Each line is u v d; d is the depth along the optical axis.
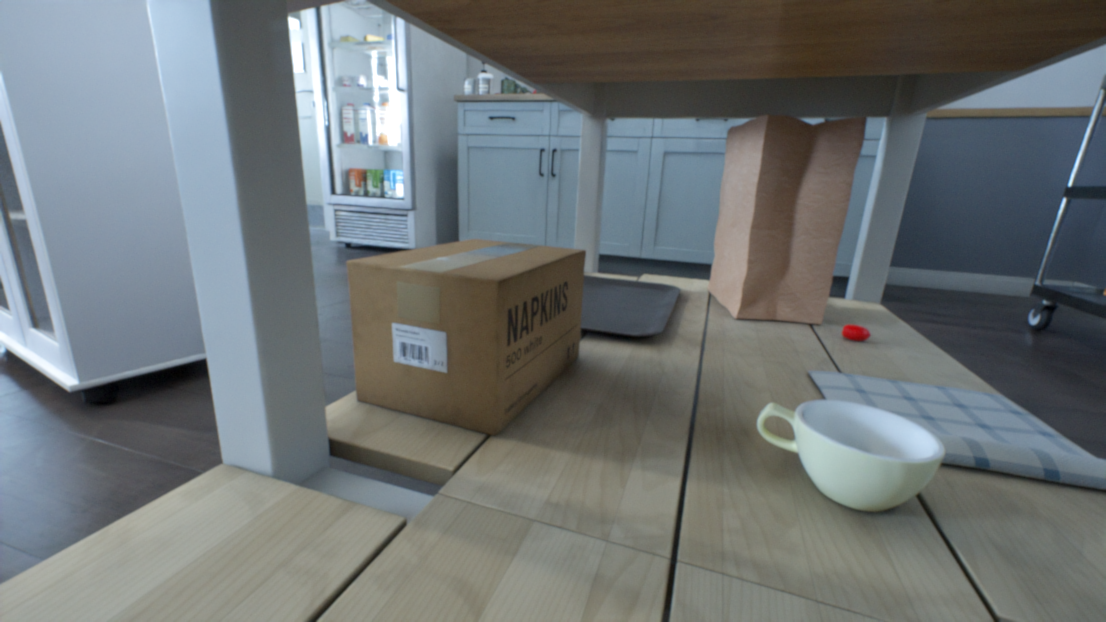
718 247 1.063
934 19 0.454
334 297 1.855
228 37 0.305
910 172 1.017
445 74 2.896
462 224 2.815
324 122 2.802
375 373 0.490
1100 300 1.690
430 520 0.339
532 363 0.507
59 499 0.700
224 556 0.301
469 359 0.441
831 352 0.735
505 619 0.266
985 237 2.485
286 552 0.306
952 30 0.482
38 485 0.728
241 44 0.313
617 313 0.883
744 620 0.273
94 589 0.276
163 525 0.325
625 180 2.457
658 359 0.671
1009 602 0.296
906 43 0.527
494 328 0.422
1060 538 0.355
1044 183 2.362
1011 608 0.292
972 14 0.439
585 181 1.244
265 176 0.340
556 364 0.579
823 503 0.378
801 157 0.826
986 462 0.430
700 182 2.343
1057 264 2.420
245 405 0.373
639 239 2.498
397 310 0.459
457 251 0.559
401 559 0.304
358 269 0.465
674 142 2.332
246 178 0.327
